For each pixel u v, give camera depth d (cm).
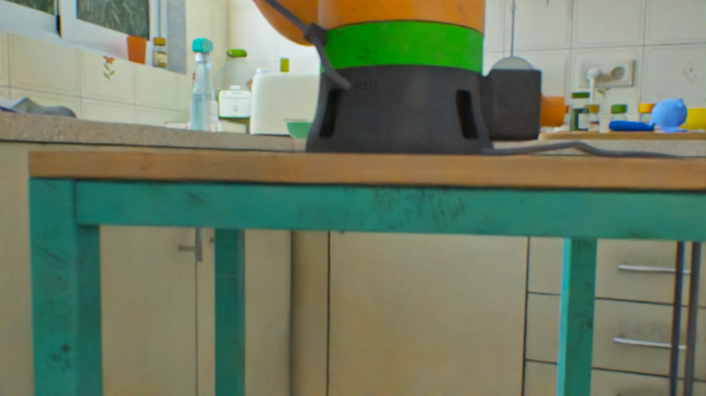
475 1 40.7
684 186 28.1
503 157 29.0
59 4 143.2
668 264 110.2
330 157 29.8
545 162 28.7
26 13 136.4
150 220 31.2
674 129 113.3
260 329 120.9
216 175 30.5
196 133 94.4
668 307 110.7
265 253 121.9
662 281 110.7
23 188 63.4
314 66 193.9
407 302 127.5
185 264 93.8
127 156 31.0
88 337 33.3
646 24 161.1
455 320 124.2
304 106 153.5
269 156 30.1
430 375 126.9
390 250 127.9
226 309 62.8
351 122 39.6
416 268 126.3
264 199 30.5
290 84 152.8
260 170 30.3
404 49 38.7
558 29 168.5
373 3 38.9
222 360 63.3
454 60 39.7
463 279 123.1
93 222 31.6
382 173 29.6
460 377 124.7
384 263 128.6
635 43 162.3
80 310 32.4
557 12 168.3
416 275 126.4
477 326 122.8
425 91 38.9
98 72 144.9
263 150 123.3
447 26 39.2
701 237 28.4
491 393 122.8
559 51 168.8
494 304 121.3
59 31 143.7
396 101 38.8
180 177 30.7
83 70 140.1
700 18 156.7
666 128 116.5
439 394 126.5
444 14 39.0
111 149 76.4
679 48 158.8
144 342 84.5
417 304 126.7
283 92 152.6
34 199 31.7
